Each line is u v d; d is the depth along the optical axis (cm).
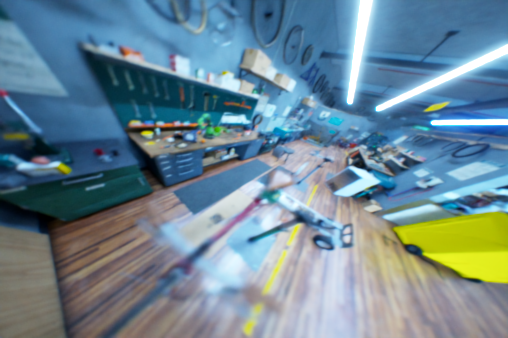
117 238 112.4
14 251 74.8
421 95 456.3
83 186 97.0
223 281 30.5
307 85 372.0
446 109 353.2
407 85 429.8
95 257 98.7
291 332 92.3
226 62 159.6
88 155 105.5
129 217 129.7
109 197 119.5
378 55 300.4
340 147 767.4
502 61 222.5
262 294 29.9
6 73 74.8
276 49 198.5
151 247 113.3
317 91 469.0
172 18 94.4
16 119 88.1
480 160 178.5
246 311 29.3
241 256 125.9
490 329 129.1
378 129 812.8
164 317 83.3
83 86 97.5
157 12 88.9
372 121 812.3
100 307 80.2
